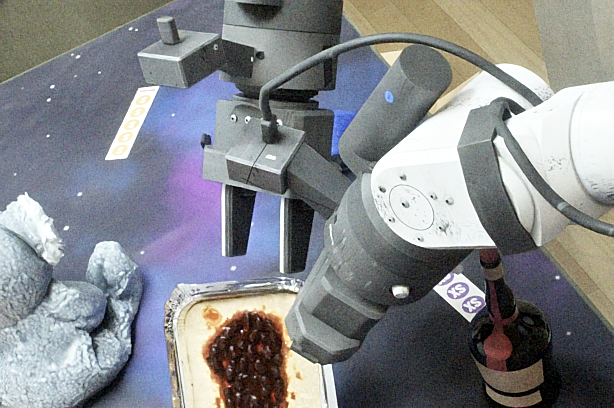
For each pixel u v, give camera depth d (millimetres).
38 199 1273
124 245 1165
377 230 686
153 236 1161
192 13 1466
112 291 1068
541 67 2460
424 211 627
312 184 729
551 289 945
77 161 1303
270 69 792
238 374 882
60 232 1216
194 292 874
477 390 894
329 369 861
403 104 651
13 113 1425
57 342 982
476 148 579
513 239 594
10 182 1315
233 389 885
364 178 701
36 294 965
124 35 1480
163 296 1090
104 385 1006
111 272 1057
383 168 630
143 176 1242
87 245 1185
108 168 1274
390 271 705
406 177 621
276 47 789
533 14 2608
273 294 874
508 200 577
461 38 2629
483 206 586
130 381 1022
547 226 587
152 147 1276
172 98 1336
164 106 1329
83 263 1165
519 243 596
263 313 877
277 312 875
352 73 1258
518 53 2521
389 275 708
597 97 569
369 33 2764
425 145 615
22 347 976
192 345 889
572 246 2059
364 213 692
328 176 738
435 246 638
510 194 577
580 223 559
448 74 650
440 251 688
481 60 656
